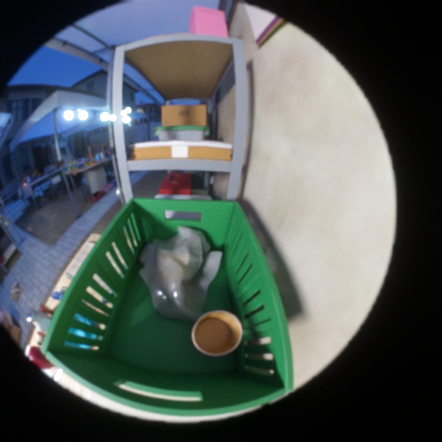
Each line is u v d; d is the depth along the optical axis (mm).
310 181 159
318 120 101
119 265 262
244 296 196
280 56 90
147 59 253
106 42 345
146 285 302
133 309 237
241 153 328
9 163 1888
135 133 4963
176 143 365
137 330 191
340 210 90
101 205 2122
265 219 336
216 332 186
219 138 990
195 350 155
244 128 287
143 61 262
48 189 2839
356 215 57
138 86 1830
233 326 177
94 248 182
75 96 959
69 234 1398
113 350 132
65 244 1226
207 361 128
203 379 76
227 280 312
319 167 131
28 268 710
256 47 138
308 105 109
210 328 196
